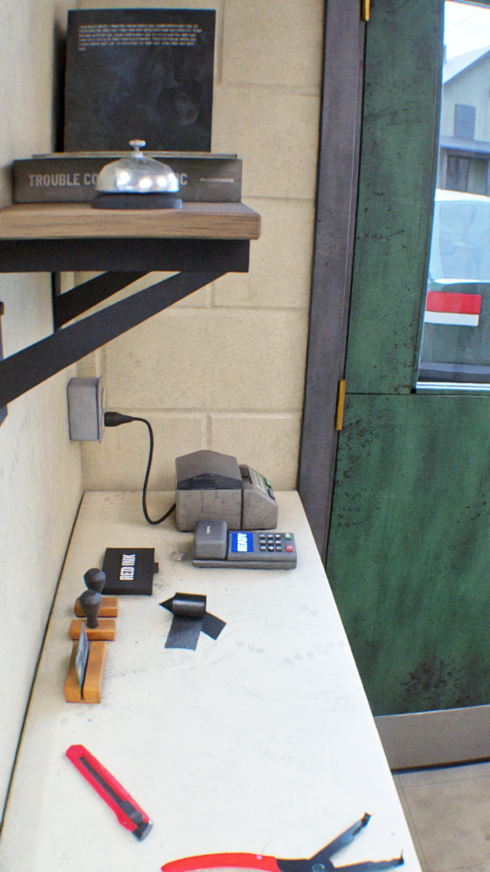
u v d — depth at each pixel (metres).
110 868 0.598
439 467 1.441
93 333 0.677
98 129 0.931
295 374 1.336
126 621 0.985
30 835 0.625
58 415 1.102
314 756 0.757
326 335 1.294
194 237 0.599
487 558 1.545
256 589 1.077
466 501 1.479
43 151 0.894
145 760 0.741
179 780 0.716
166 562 1.139
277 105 1.138
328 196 1.193
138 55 0.893
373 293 1.285
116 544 1.184
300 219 1.221
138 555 1.128
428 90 1.142
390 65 1.120
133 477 1.390
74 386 1.177
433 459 1.432
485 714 1.751
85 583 0.968
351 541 1.491
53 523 1.055
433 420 1.397
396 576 1.539
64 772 0.713
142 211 0.586
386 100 1.146
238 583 1.091
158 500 1.344
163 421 1.350
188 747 0.764
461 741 1.785
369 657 1.626
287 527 1.265
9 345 0.769
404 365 1.346
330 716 0.820
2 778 0.673
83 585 1.064
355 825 0.653
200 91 0.922
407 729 1.740
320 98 1.138
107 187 0.594
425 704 1.711
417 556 1.523
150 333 1.281
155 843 0.632
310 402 1.343
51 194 0.739
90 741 0.762
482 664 1.676
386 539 1.498
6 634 0.741
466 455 1.435
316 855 0.617
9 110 0.693
